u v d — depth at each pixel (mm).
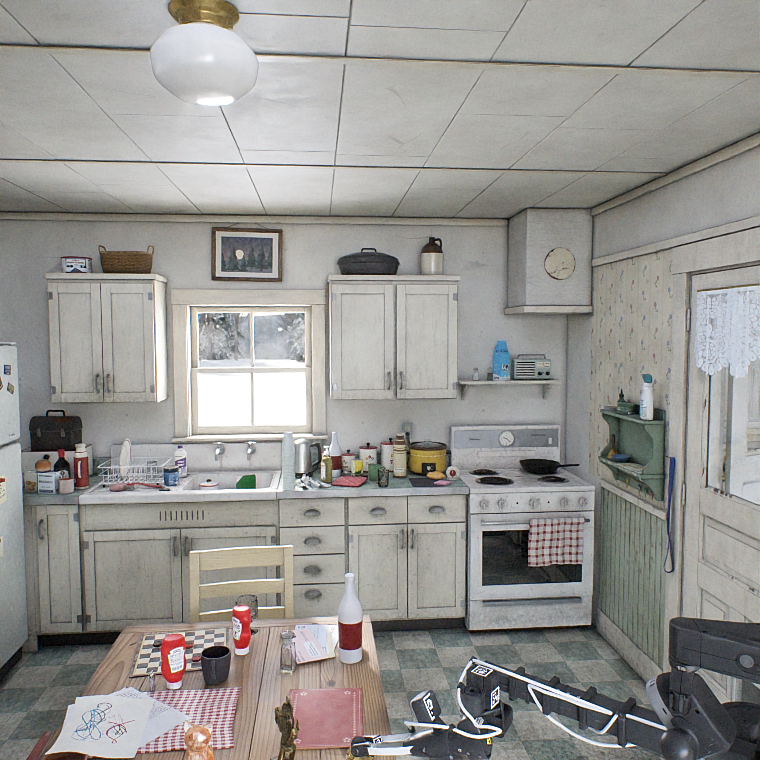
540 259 4138
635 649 3610
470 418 4592
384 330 4183
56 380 4012
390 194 3725
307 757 1699
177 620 3893
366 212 4283
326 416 4499
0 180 3359
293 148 2792
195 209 4159
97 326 4013
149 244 4320
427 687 3461
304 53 1844
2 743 2996
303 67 1943
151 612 3884
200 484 4226
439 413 4570
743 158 2690
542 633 4079
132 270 4081
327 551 3949
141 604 3876
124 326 4035
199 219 4317
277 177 3309
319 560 3948
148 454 4371
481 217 4475
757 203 2607
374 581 3995
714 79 2041
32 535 3806
